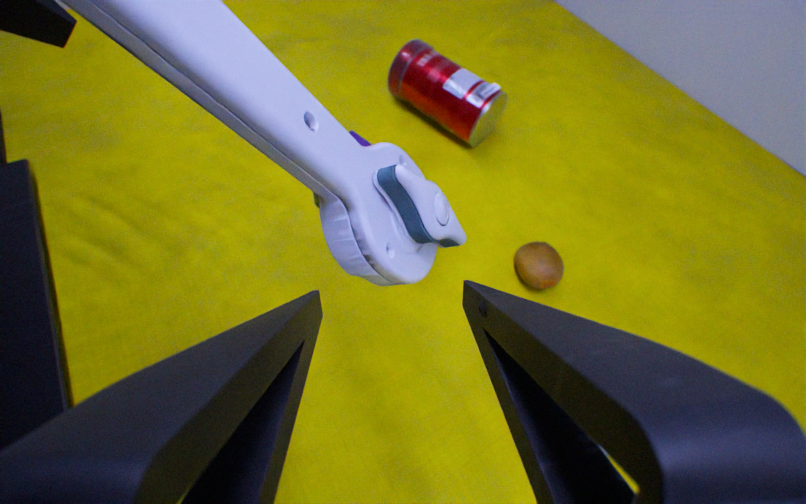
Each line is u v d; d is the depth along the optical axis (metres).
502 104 0.506
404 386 0.352
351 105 0.558
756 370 0.396
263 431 0.084
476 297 0.107
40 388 0.299
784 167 0.582
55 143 0.465
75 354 0.339
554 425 0.084
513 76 0.640
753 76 0.580
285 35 0.637
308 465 0.311
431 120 0.558
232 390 0.064
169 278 0.386
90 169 0.449
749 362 0.401
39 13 0.087
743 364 0.399
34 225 0.374
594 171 0.534
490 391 0.358
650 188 0.527
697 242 0.483
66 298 0.365
